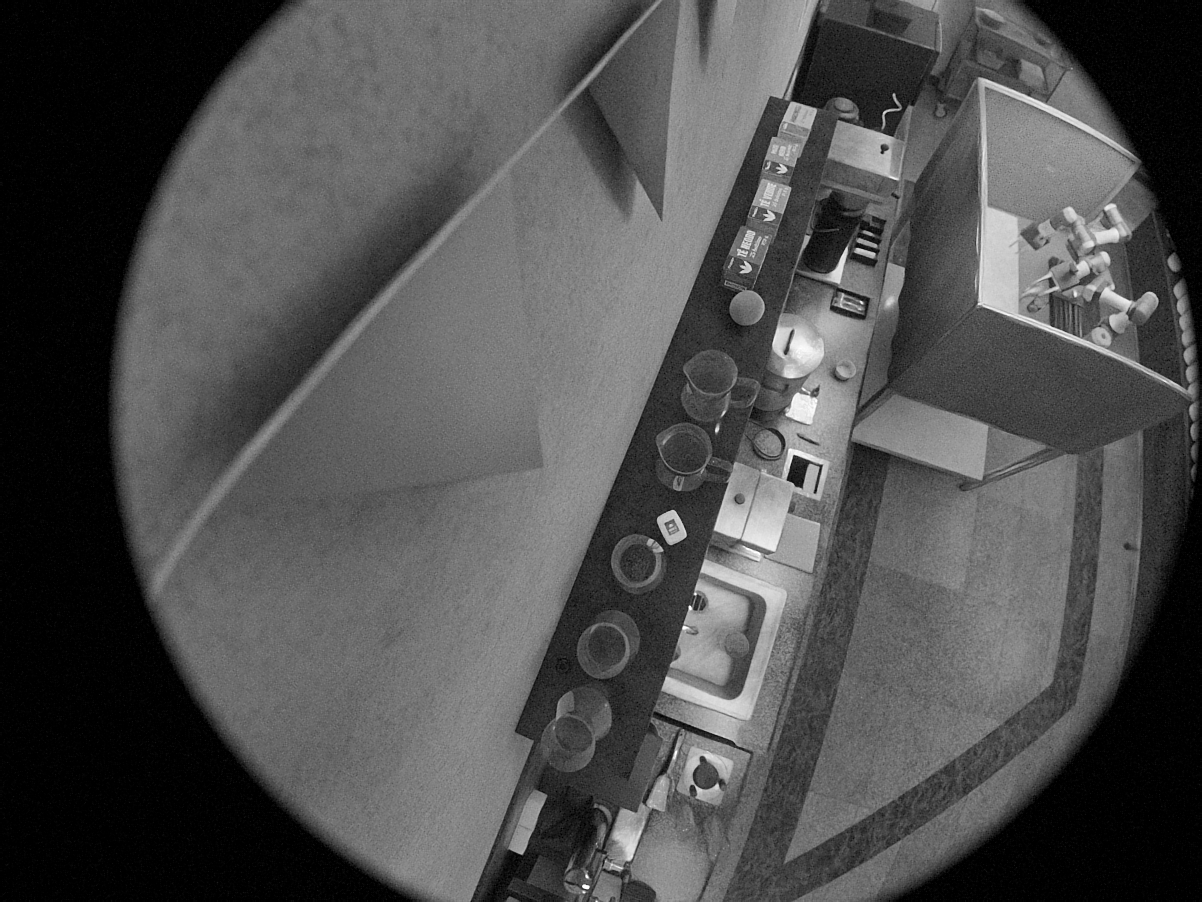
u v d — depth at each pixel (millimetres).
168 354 111
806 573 1678
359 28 132
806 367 1491
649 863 1344
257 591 168
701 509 931
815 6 2058
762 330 1075
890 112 2206
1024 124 1904
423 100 172
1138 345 2997
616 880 1294
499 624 505
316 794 235
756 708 1520
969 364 1611
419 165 184
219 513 143
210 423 131
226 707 157
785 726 2254
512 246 235
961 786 2109
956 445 2536
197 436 128
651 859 1349
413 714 350
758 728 1497
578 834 1242
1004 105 1871
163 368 111
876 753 2194
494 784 765
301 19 110
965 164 1720
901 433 2563
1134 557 2501
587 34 269
